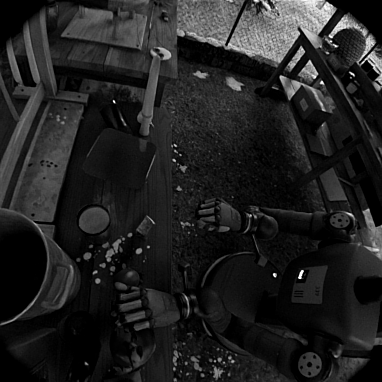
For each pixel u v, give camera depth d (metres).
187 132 1.785
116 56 0.736
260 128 2.105
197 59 2.272
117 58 0.732
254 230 0.556
